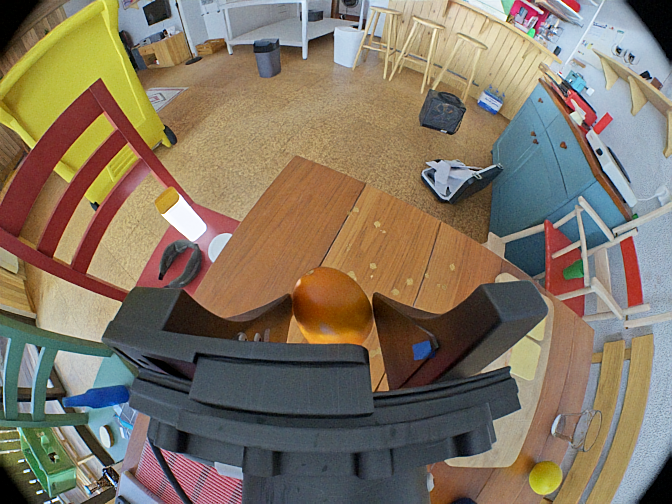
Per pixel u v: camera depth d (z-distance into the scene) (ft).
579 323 0.888
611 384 0.837
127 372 1.413
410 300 0.896
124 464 0.469
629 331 0.905
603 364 1.083
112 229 3.468
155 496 0.424
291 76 5.673
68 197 0.798
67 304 2.723
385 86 5.739
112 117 0.864
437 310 0.887
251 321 0.270
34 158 0.416
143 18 4.255
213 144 4.368
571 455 0.842
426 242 0.997
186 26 5.214
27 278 2.600
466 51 4.842
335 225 0.995
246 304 0.848
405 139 4.743
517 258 3.173
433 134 4.955
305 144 4.435
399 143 4.664
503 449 0.599
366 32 4.700
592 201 1.454
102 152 0.940
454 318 0.175
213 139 4.432
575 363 0.789
